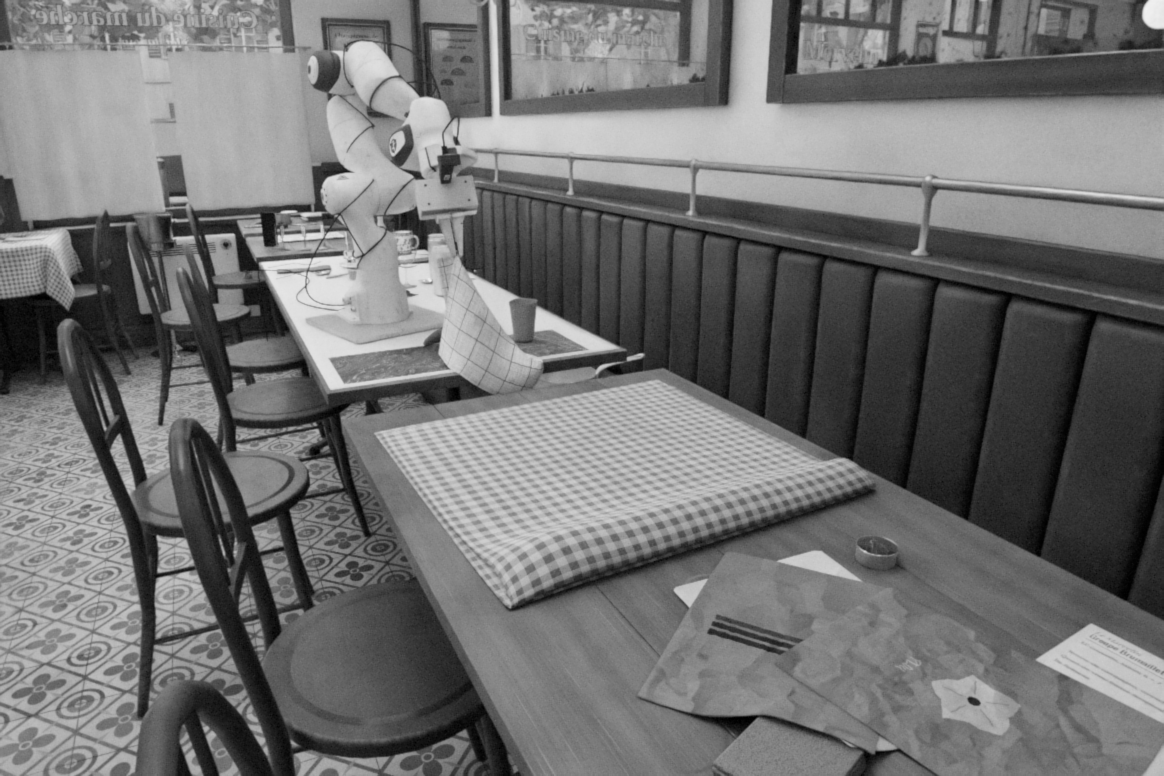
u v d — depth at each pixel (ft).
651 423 4.418
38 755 5.087
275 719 3.237
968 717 2.187
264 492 5.686
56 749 5.146
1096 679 2.332
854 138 5.557
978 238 4.684
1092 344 3.833
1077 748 2.060
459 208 5.450
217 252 14.981
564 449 4.064
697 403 4.725
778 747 2.021
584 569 2.865
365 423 4.466
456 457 3.966
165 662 6.059
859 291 5.216
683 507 3.183
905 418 5.035
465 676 3.765
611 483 3.664
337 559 7.580
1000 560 3.014
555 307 9.903
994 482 4.455
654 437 4.219
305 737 3.397
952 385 4.646
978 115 4.632
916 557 3.046
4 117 12.856
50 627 6.461
